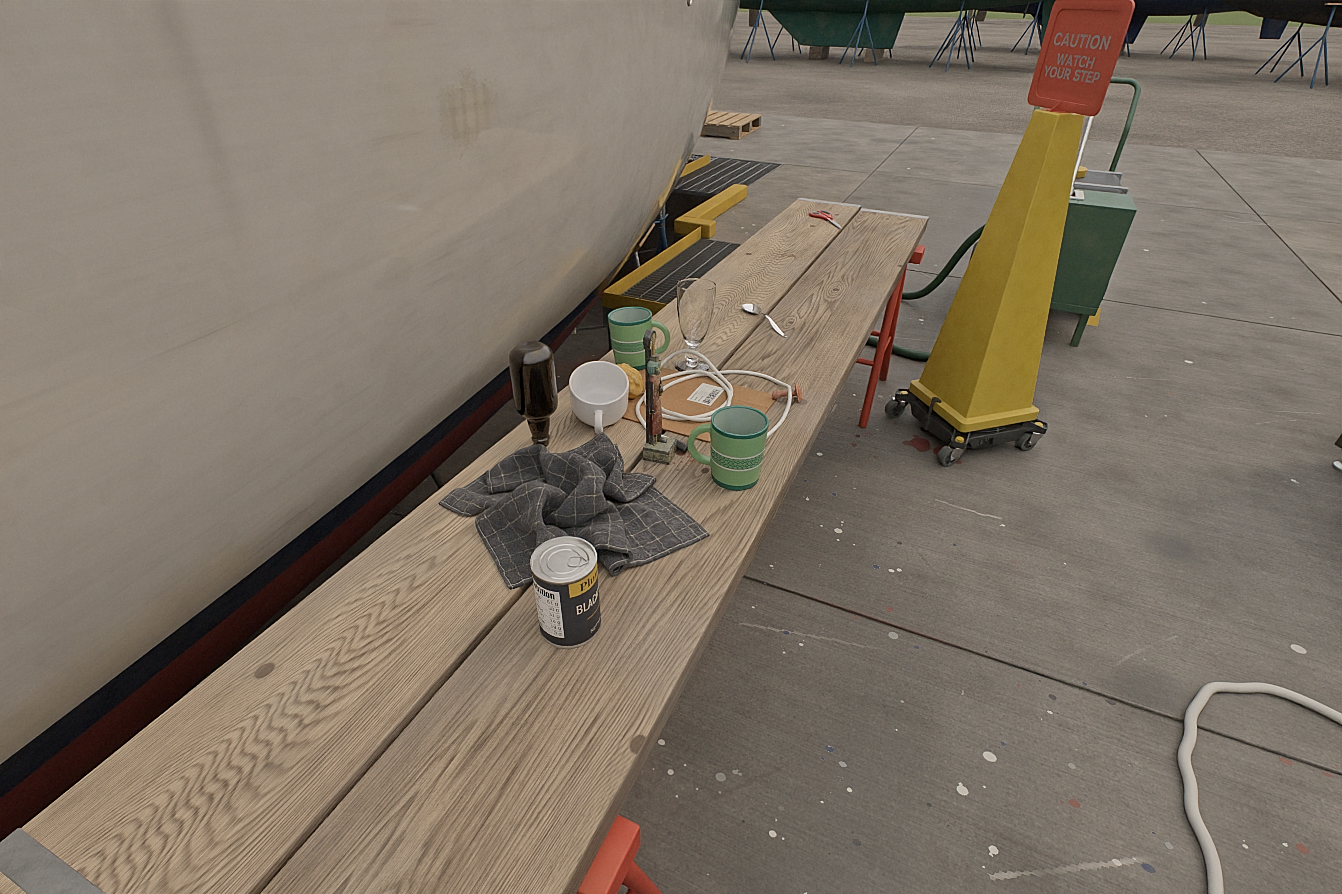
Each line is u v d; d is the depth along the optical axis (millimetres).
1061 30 1793
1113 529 1987
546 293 1817
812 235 2194
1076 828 1271
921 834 1258
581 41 1513
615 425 1223
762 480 1091
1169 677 1557
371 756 697
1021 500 2095
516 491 947
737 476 1047
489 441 5119
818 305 1704
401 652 800
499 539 959
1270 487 2168
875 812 1291
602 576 908
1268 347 3040
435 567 918
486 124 1269
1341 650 1628
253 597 1267
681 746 1398
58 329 713
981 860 1222
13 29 612
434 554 939
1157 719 1466
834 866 1210
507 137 1345
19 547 758
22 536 756
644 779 1339
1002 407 2227
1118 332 3154
